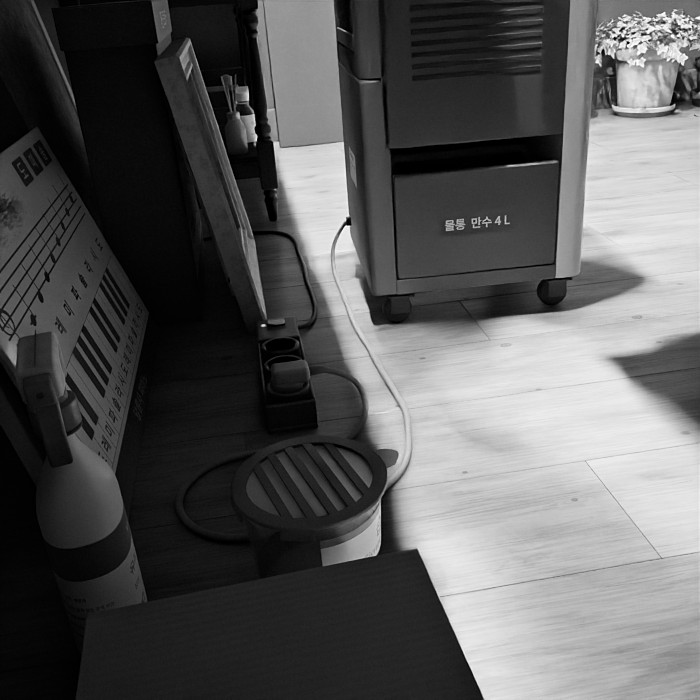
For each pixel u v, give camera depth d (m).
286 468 0.578
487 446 0.786
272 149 1.526
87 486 0.509
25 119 1.014
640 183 1.670
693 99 2.475
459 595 0.600
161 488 0.758
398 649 0.393
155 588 0.630
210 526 0.699
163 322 1.127
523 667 0.534
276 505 0.531
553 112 0.956
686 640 0.545
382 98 0.926
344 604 0.424
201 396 0.925
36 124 1.057
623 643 0.547
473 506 0.699
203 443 0.828
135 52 0.968
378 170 0.963
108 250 1.033
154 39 0.962
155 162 1.029
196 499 0.738
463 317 1.085
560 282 1.077
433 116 0.942
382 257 1.014
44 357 0.464
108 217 1.050
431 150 1.172
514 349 0.982
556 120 0.960
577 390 0.876
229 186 1.356
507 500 0.703
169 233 1.073
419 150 1.170
